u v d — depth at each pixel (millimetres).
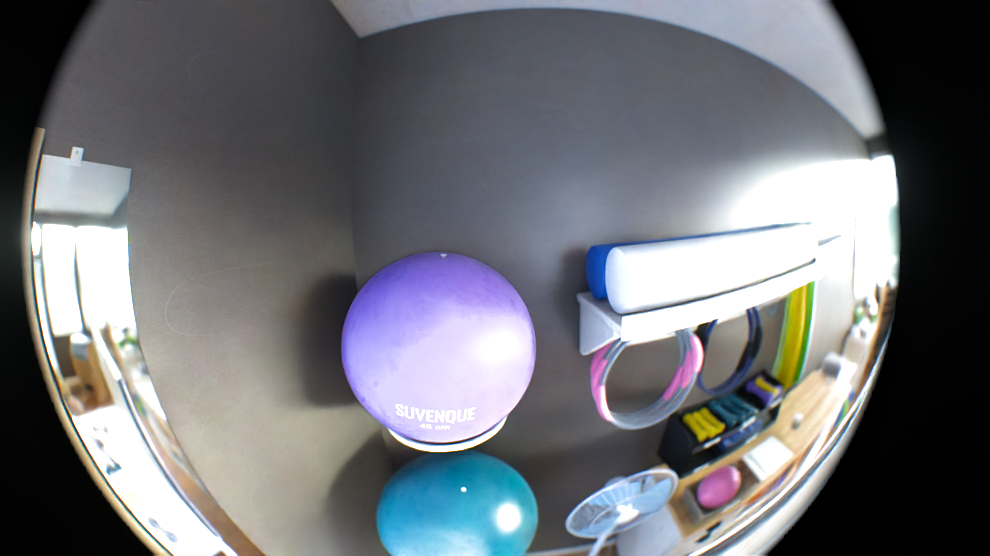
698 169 712
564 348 791
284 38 495
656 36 723
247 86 414
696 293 439
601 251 642
